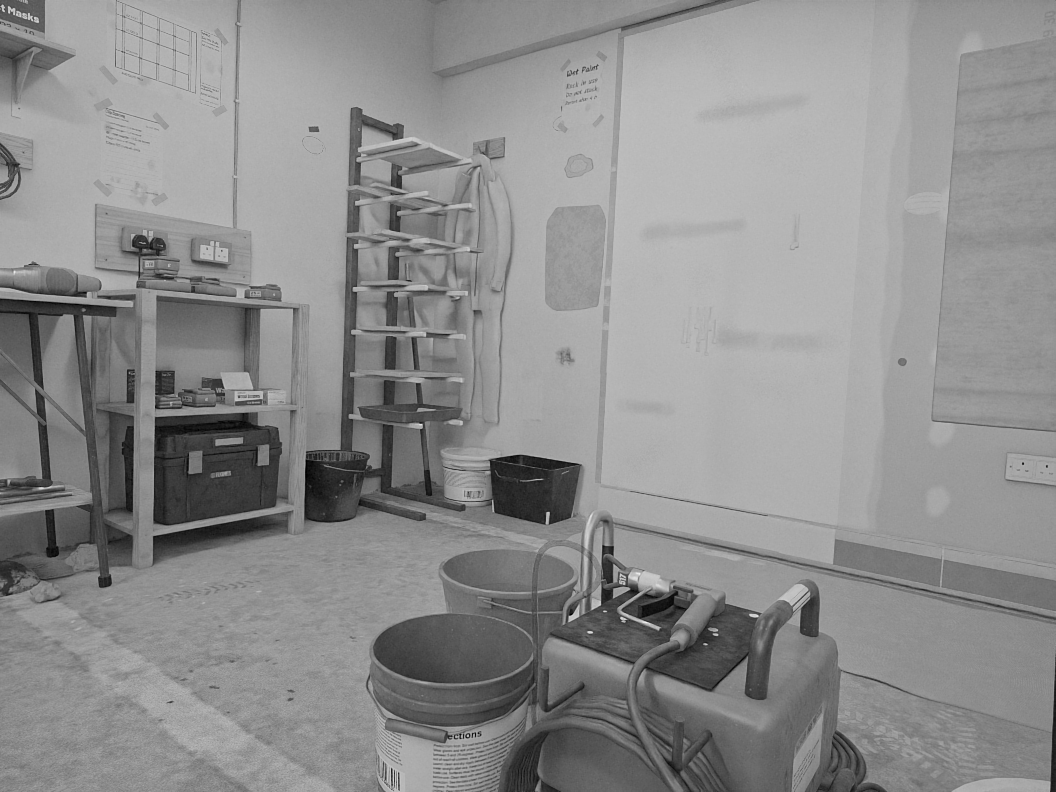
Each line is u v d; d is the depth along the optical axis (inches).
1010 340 19.64
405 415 115.92
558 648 33.48
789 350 101.95
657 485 115.36
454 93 141.65
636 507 117.06
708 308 109.39
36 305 72.54
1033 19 83.78
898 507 93.63
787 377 102.19
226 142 107.11
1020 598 85.02
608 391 120.74
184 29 100.71
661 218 114.01
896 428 93.60
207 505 94.07
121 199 95.60
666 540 111.04
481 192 133.20
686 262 111.49
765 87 103.35
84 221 92.13
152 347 85.78
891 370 93.84
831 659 34.53
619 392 119.41
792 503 102.09
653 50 114.32
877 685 64.09
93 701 55.17
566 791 33.25
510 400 134.24
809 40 99.44
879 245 94.44
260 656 64.29
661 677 30.49
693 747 27.36
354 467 112.79
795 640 34.93
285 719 53.83
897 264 93.16
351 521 114.19
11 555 88.17
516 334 133.04
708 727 28.70
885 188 93.87
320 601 78.53
